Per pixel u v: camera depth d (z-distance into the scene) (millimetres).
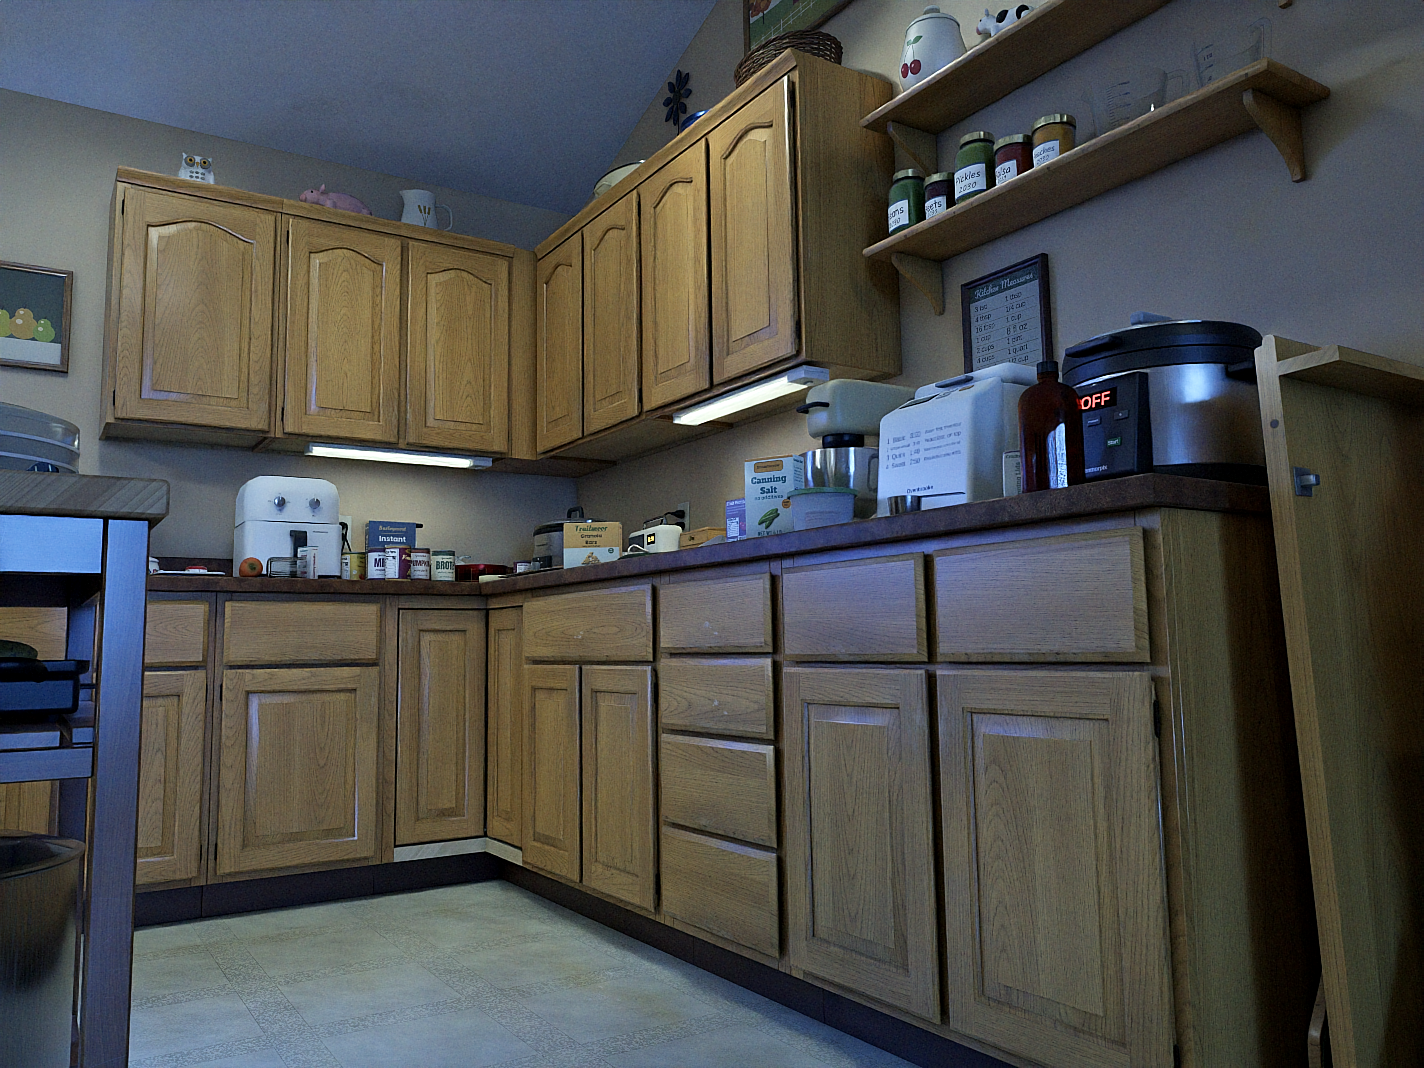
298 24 3297
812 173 2590
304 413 3377
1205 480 1424
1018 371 1964
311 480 3310
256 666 2970
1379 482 1468
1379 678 1397
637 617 2492
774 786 2032
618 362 3273
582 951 2526
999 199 2223
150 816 2779
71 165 3386
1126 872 1380
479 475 4014
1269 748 1466
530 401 3822
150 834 2774
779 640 2062
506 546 4044
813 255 2566
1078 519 1494
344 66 3471
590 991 2229
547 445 3685
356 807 3058
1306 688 1318
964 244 2469
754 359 2660
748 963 2226
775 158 2624
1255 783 1440
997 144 2264
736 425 3289
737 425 3284
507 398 3753
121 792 1095
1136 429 1593
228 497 3536
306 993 2244
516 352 3812
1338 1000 1270
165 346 3180
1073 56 2277
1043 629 1510
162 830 2792
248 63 3392
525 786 2983
